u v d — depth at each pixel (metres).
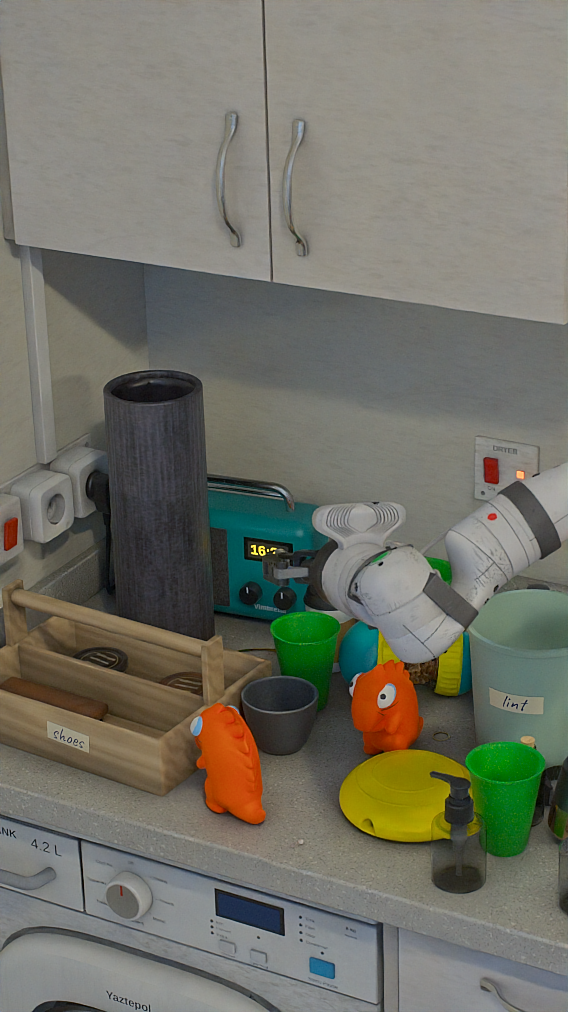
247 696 2.542
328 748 2.544
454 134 2.265
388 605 1.940
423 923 2.256
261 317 2.866
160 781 2.447
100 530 2.953
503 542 1.962
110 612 2.884
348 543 2.111
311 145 2.355
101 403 2.898
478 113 2.243
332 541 2.160
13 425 2.728
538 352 2.682
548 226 2.252
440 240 2.320
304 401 2.882
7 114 2.540
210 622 2.756
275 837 2.373
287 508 2.779
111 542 2.945
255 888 2.406
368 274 2.380
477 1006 2.292
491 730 2.459
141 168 2.475
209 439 2.984
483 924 2.218
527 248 2.273
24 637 2.668
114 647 2.726
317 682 2.598
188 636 2.508
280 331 2.859
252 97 2.368
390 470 2.856
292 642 2.564
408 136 2.293
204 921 2.464
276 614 2.804
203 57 2.380
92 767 2.501
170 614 2.708
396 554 1.951
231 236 2.440
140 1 2.393
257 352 2.890
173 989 2.483
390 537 2.896
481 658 2.429
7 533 2.680
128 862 2.489
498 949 2.220
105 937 2.560
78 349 2.826
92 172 2.511
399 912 2.267
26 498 2.726
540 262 2.272
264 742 2.516
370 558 2.006
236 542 2.783
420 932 2.263
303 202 2.386
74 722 2.490
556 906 2.239
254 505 2.802
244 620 2.852
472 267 2.313
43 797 2.466
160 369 2.980
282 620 2.624
